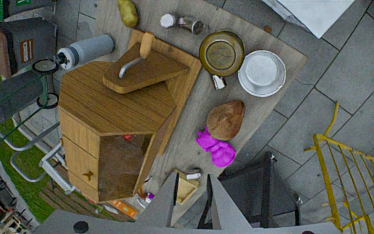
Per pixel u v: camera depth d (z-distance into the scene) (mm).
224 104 581
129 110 399
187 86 618
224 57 467
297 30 1031
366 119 1112
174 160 851
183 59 575
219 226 99
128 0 519
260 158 1618
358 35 891
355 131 1187
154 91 484
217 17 496
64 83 382
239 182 1578
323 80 1118
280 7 886
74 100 359
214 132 568
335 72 1061
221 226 95
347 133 1221
